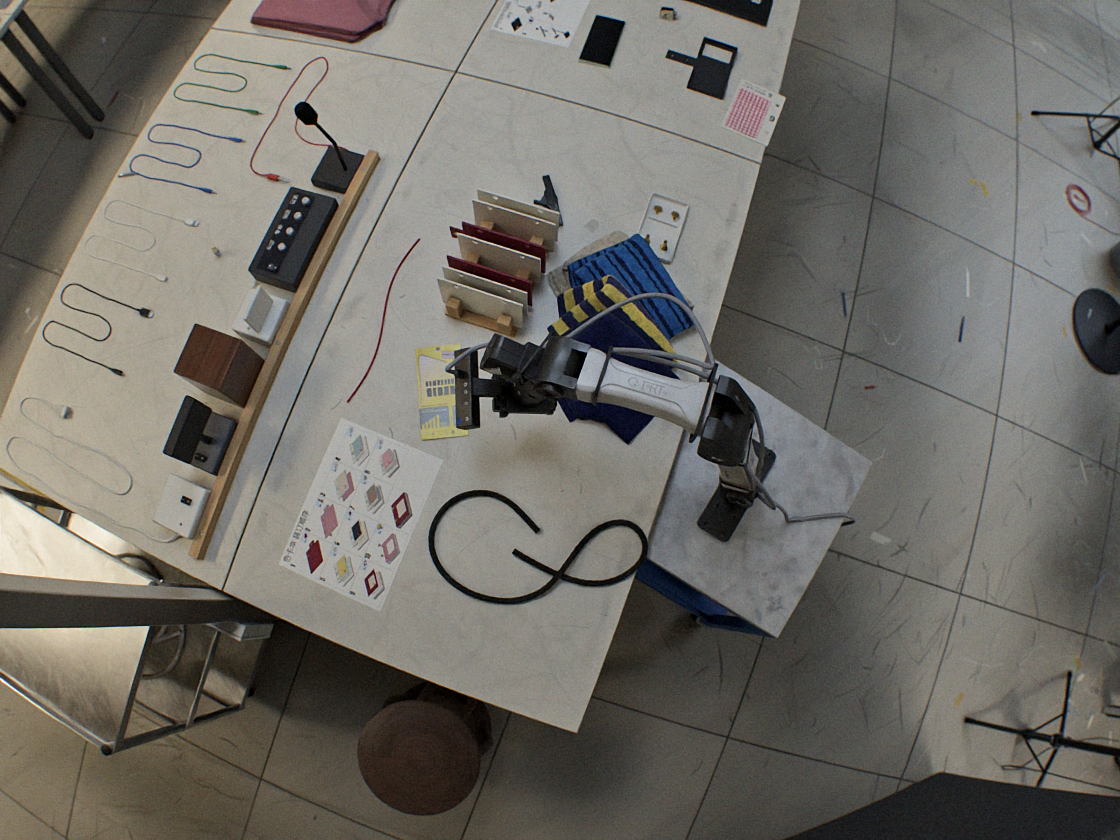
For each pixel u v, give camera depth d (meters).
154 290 1.439
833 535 1.383
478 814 1.901
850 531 2.084
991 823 1.387
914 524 2.087
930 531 2.082
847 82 2.455
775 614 1.349
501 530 1.332
